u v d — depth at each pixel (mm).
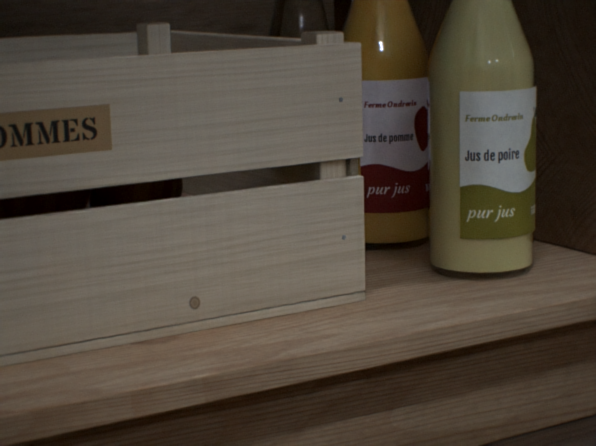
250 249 916
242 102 894
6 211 930
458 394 986
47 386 792
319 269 949
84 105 834
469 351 985
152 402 792
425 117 1135
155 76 857
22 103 813
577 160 1109
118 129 849
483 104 993
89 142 840
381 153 1121
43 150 824
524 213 1022
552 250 1129
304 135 925
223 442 882
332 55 927
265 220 919
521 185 1015
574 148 1110
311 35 931
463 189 1010
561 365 1038
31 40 1141
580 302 968
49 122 824
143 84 854
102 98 840
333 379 922
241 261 914
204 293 902
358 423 940
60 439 819
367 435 946
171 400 799
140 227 869
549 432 1034
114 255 862
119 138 851
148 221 871
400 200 1131
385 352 880
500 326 931
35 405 758
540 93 1138
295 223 932
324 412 923
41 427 756
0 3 1215
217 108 885
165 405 797
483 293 988
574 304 965
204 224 894
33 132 819
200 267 897
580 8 1083
